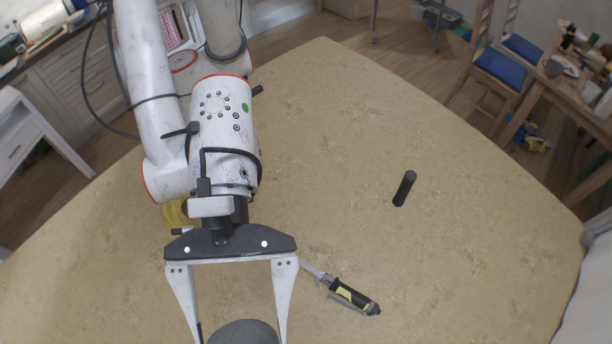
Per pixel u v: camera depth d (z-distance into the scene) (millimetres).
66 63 1412
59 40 1256
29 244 653
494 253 614
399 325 546
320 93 937
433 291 581
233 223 281
